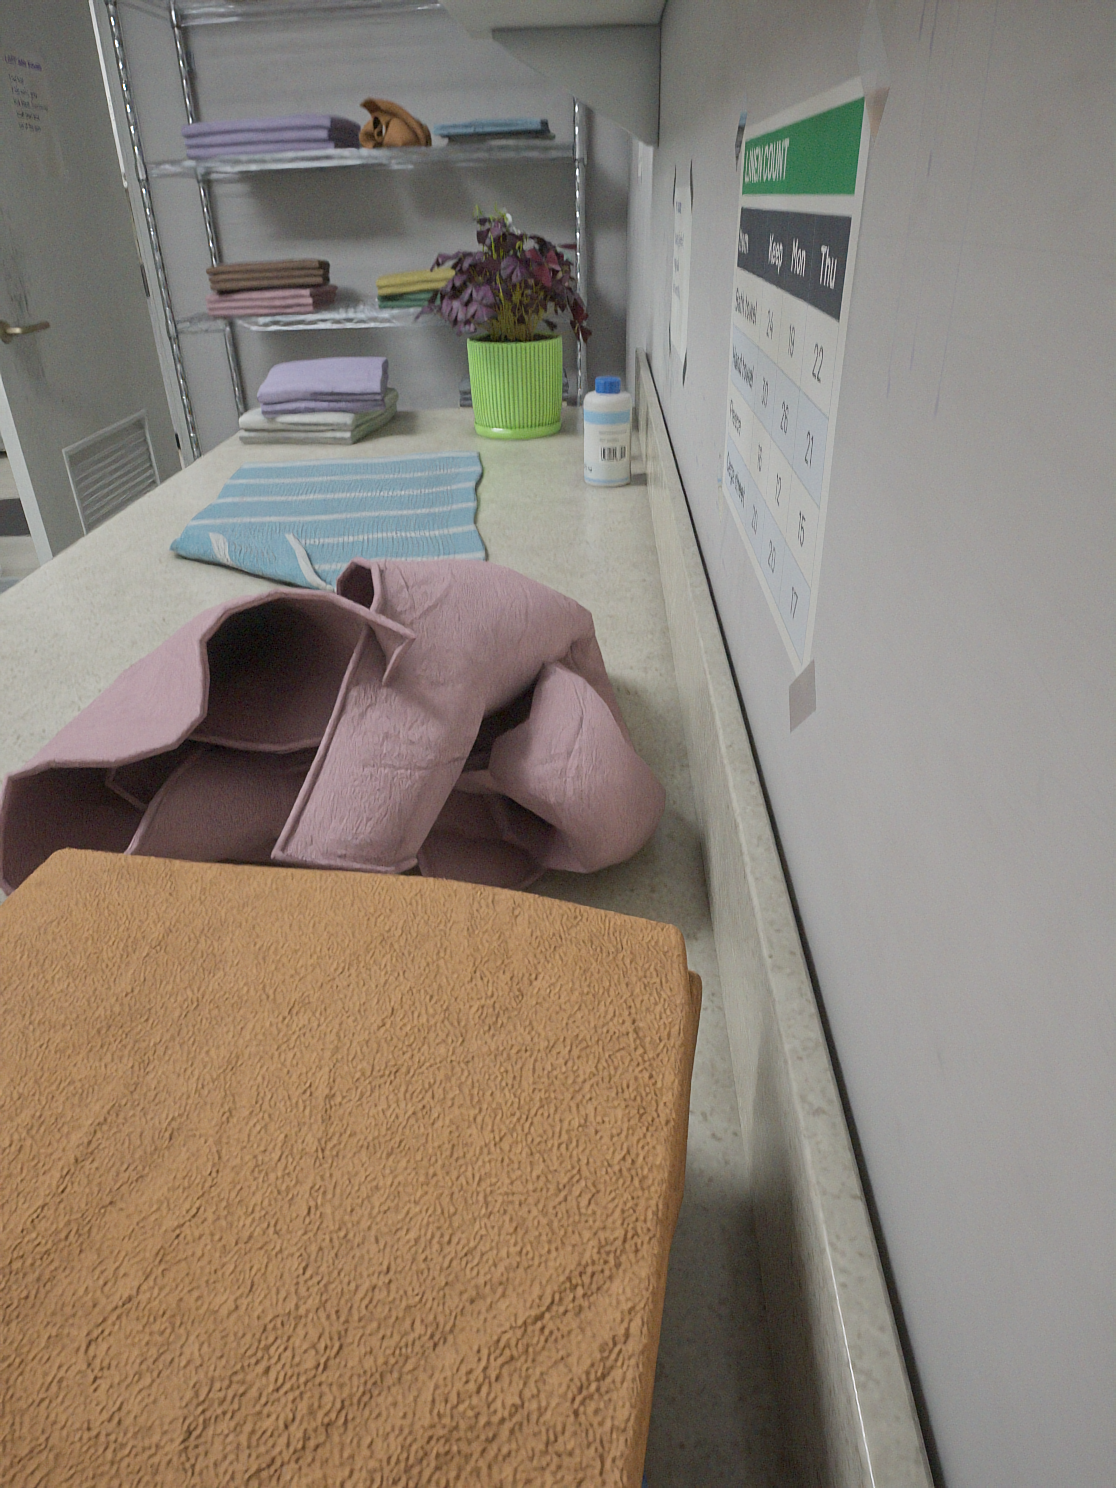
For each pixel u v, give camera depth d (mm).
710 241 647
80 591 933
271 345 3017
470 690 473
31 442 2349
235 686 586
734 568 539
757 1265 331
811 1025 301
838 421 299
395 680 461
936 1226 206
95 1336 189
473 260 1350
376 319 2963
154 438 3021
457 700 466
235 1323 193
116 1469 165
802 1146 264
